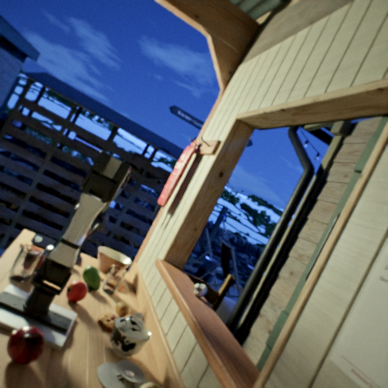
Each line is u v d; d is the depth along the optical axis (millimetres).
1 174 3725
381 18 871
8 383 692
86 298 1261
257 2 1998
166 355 1023
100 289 1412
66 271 956
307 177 2111
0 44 4591
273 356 660
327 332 582
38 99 4480
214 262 7187
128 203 4123
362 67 846
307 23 1287
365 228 612
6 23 4102
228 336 944
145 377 956
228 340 912
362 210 637
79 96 4263
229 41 1858
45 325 930
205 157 1641
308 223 2082
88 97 4637
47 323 934
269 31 1663
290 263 2058
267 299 2092
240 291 6461
